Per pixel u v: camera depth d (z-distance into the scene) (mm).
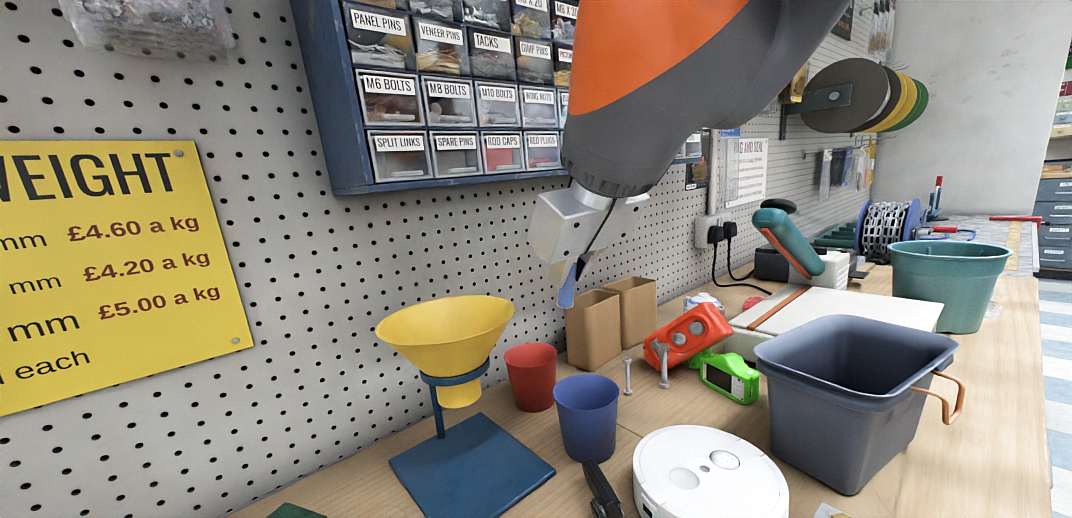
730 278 1210
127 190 385
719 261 1233
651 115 280
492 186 656
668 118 282
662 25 240
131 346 400
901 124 1788
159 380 421
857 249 1346
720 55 248
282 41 451
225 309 444
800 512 405
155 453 427
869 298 760
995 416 519
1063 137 3303
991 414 523
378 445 571
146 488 426
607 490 413
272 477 501
